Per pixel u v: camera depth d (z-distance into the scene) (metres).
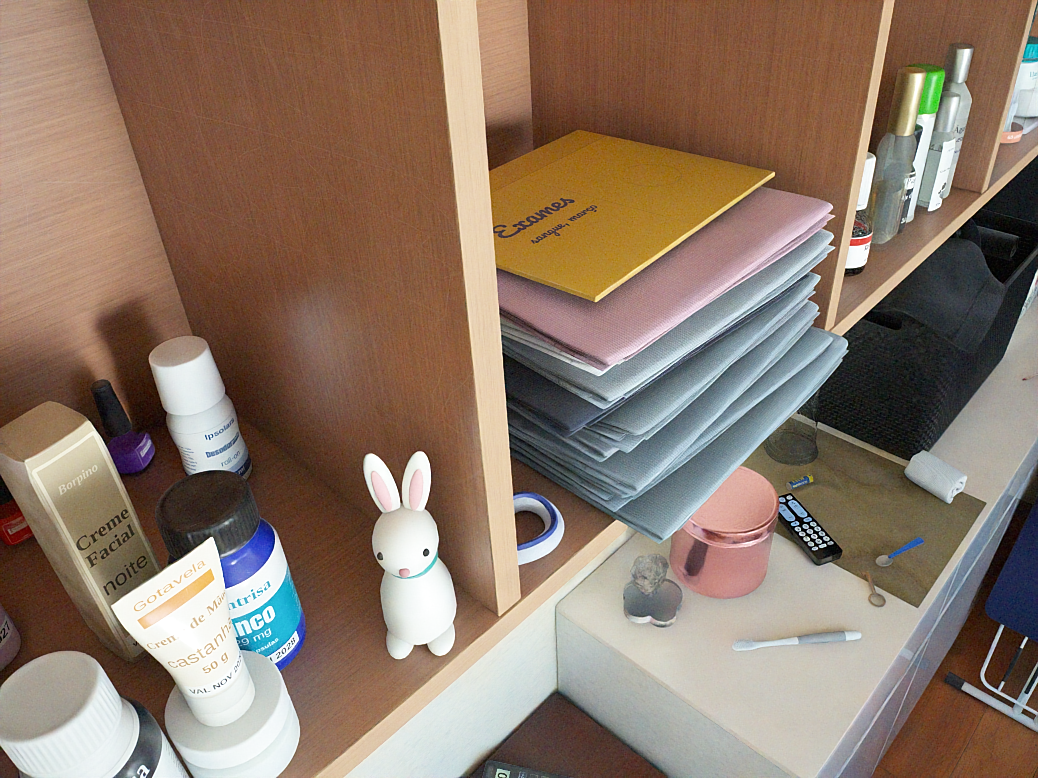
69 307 0.540
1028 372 1.650
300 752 0.394
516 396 0.490
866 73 0.551
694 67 0.644
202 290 0.556
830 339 0.625
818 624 1.179
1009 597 1.766
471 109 0.299
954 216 0.845
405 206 0.337
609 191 0.604
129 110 0.504
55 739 0.291
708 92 0.645
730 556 1.173
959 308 1.268
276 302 0.475
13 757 0.296
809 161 0.611
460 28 0.280
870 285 0.735
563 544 0.498
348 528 0.519
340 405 0.477
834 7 0.545
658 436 0.517
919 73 0.693
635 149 0.675
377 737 0.409
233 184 0.444
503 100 0.759
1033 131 1.047
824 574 1.254
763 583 1.248
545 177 0.634
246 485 0.391
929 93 0.759
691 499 0.511
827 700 1.077
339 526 0.521
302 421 0.533
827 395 1.512
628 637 1.182
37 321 0.527
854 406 1.479
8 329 0.516
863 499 1.380
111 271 0.552
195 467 0.536
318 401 0.498
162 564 0.502
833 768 1.098
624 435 0.482
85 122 0.503
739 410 0.556
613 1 0.668
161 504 0.383
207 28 0.387
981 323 1.252
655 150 0.671
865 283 0.738
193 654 0.335
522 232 0.554
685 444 0.511
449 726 1.147
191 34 0.401
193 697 0.349
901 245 0.796
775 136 0.622
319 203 0.386
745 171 0.624
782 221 0.558
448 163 0.304
